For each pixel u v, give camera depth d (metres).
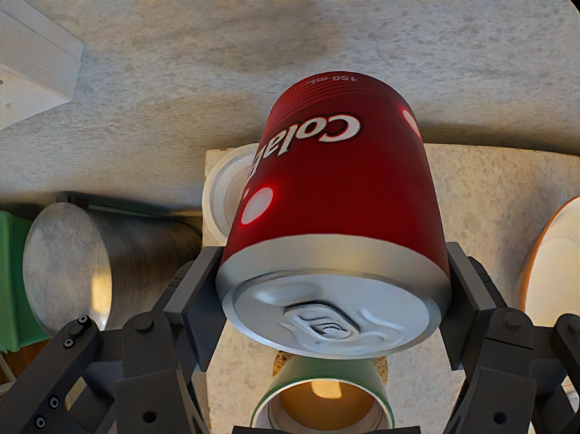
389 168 0.080
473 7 0.102
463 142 0.297
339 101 0.100
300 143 0.090
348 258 0.065
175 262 0.801
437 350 0.234
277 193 0.080
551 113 0.185
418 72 0.174
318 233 0.067
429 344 0.236
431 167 0.246
